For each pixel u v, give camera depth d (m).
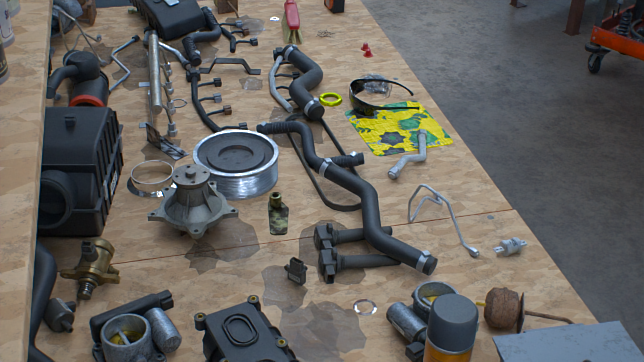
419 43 4.150
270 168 1.605
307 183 1.649
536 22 4.401
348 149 1.759
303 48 2.172
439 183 1.658
